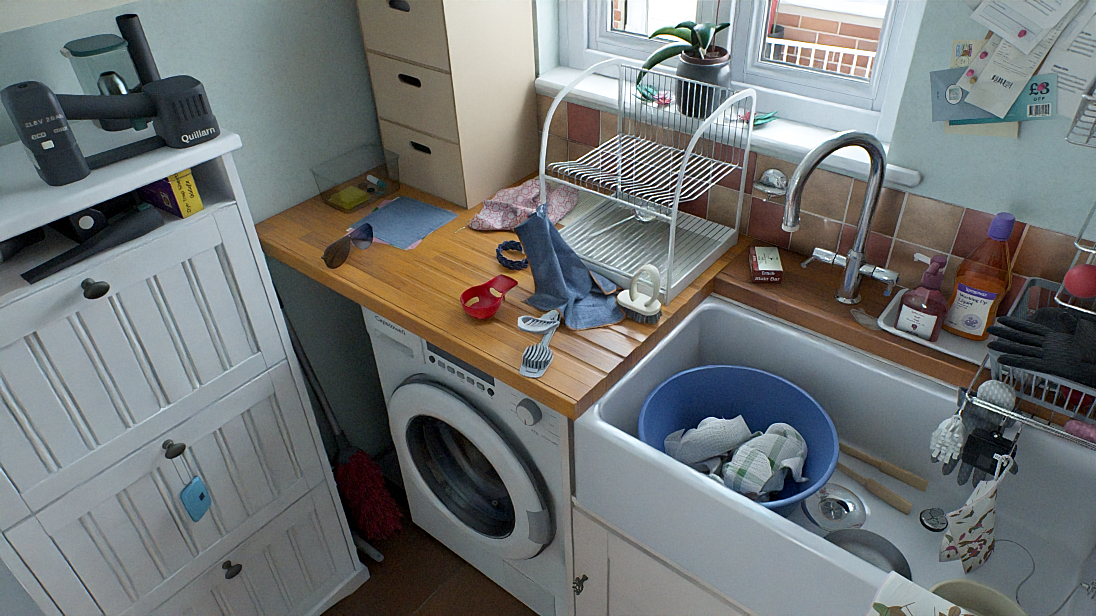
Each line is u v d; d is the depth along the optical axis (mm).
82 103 1152
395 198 1863
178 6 1485
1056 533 1310
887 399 1395
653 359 1436
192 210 1325
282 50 1685
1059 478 1260
